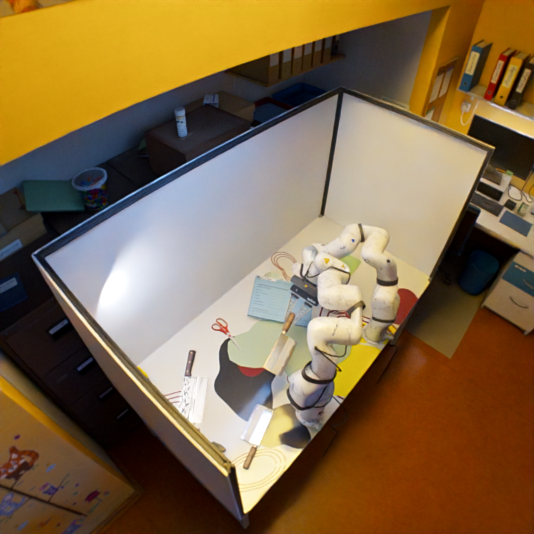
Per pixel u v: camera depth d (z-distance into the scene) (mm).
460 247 2564
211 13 791
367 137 1889
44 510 1273
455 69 2428
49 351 1345
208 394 1602
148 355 1716
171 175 1253
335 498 1912
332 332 1154
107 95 714
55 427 1168
